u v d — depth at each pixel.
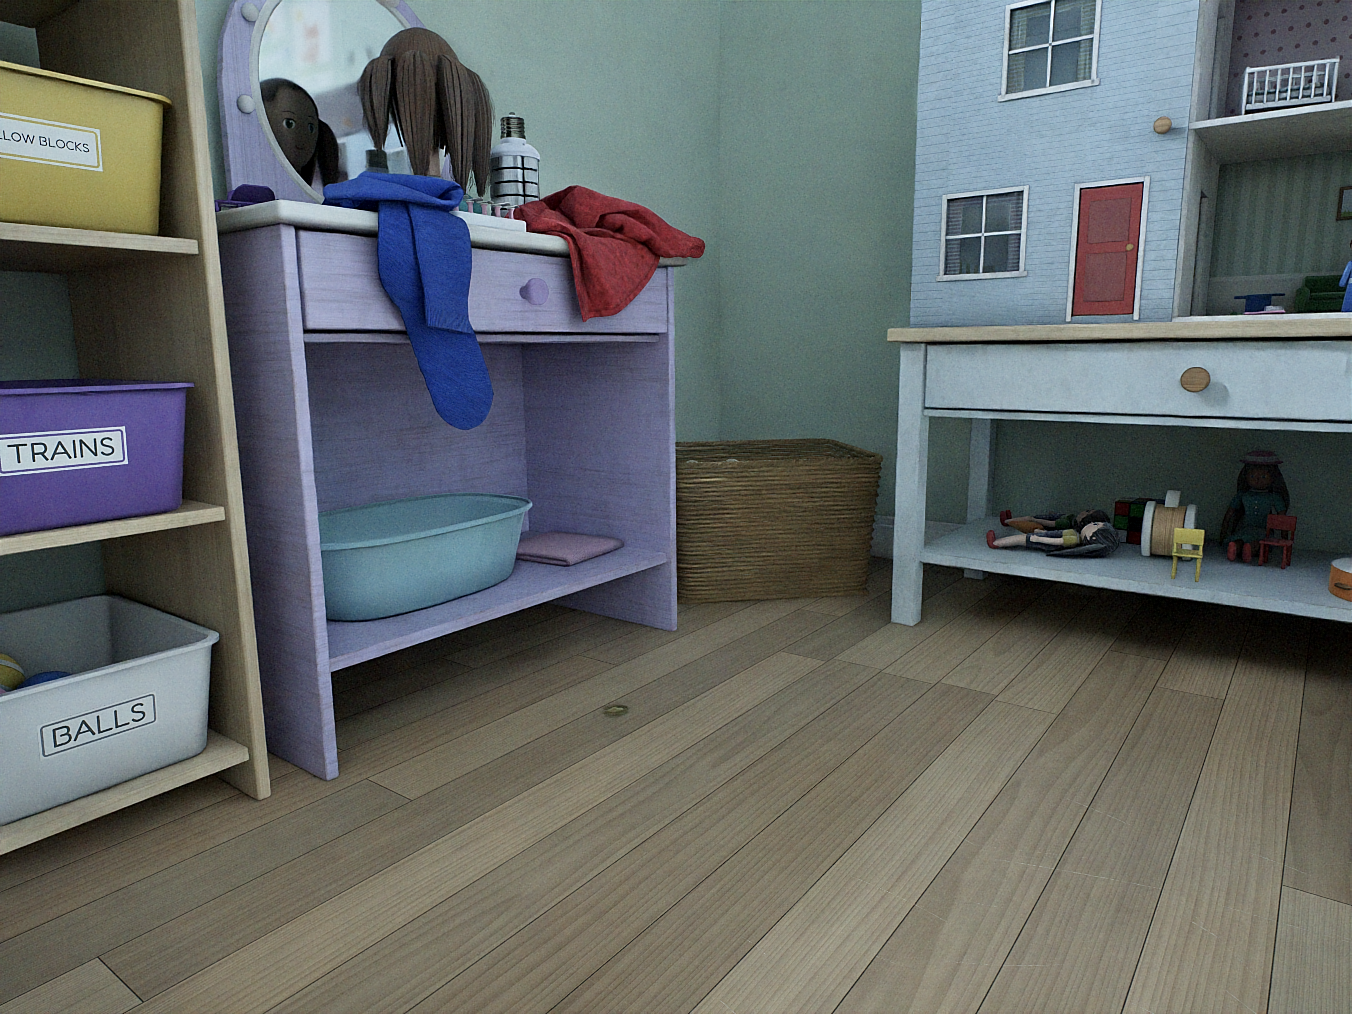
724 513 1.607
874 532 1.984
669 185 1.960
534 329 1.162
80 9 0.919
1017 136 1.345
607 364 1.481
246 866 0.821
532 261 1.148
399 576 1.110
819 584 1.668
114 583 1.086
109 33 0.889
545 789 0.957
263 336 0.924
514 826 0.884
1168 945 0.700
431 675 1.296
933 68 1.405
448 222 0.994
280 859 0.831
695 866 0.813
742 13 2.012
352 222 0.915
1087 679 1.254
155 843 0.861
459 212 1.041
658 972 0.676
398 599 1.120
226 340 0.863
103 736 0.831
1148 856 0.822
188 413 0.905
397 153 1.349
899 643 1.413
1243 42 1.427
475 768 1.007
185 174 0.839
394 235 0.940
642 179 1.885
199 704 0.901
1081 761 1.009
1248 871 0.797
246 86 1.160
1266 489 1.462
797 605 1.625
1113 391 1.259
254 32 1.160
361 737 1.091
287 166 1.211
